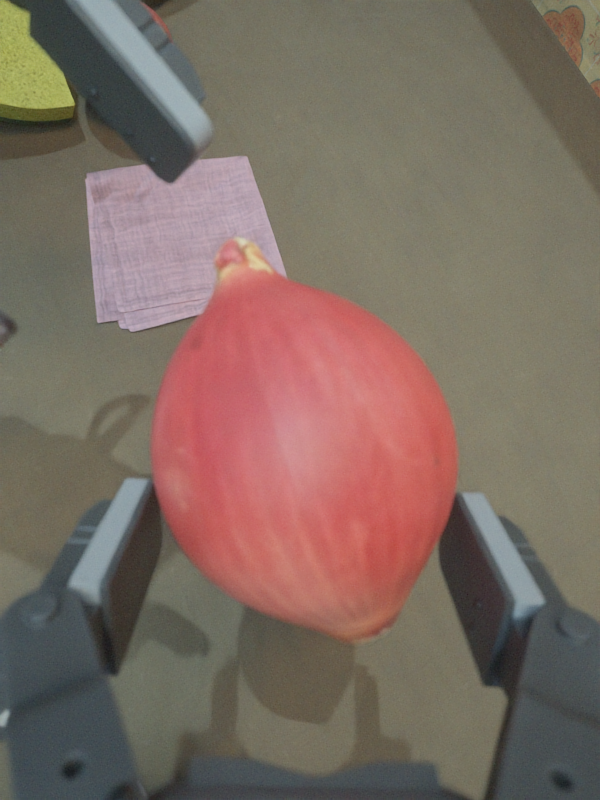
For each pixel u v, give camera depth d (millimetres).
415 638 326
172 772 287
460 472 360
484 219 423
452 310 395
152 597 310
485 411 376
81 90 108
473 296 401
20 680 72
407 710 314
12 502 313
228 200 385
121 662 101
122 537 102
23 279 351
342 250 395
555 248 426
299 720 304
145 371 347
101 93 104
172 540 320
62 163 379
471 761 312
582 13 465
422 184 423
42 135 383
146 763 287
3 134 379
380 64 452
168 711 295
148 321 353
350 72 444
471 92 459
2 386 330
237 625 313
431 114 445
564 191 444
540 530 358
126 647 104
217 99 416
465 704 320
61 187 374
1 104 346
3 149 375
